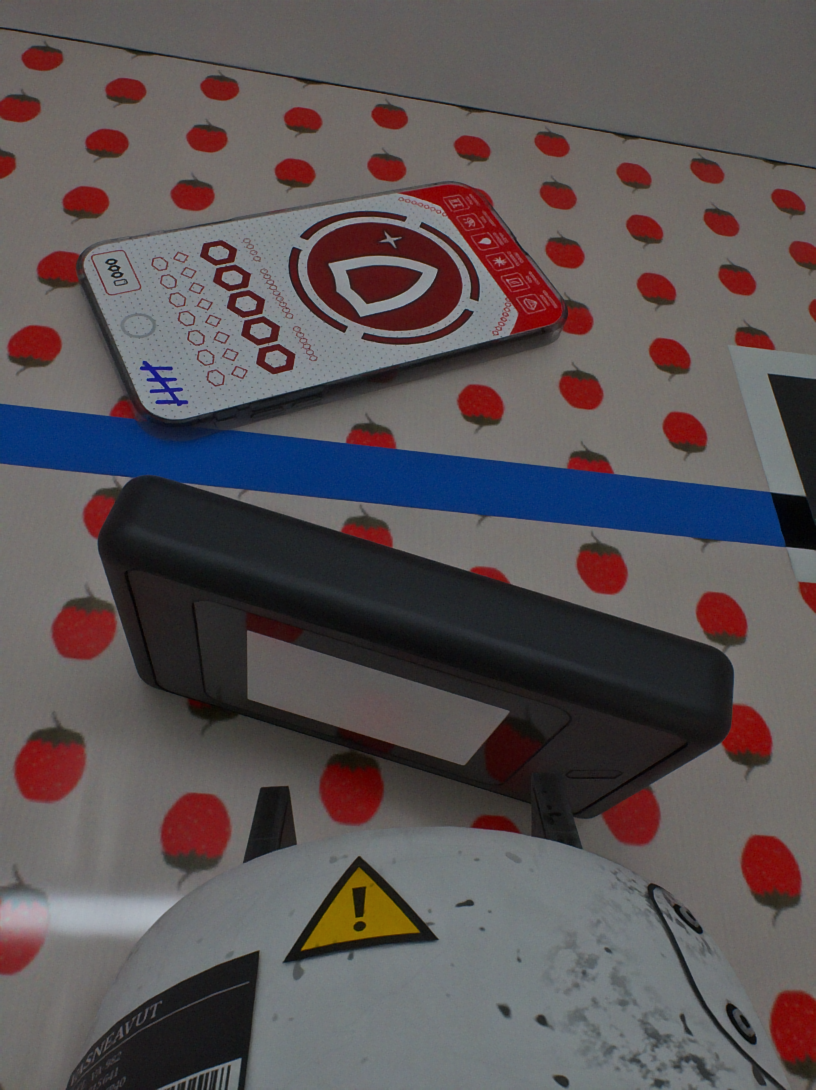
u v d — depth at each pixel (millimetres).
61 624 200
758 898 191
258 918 83
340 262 269
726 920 188
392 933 77
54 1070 154
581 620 141
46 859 173
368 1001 71
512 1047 66
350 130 320
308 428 242
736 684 220
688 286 303
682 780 203
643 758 150
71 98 304
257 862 94
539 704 142
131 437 231
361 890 82
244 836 181
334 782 190
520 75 329
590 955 77
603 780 165
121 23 317
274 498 228
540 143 336
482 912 79
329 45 322
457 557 227
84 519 215
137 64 321
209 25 317
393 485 236
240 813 183
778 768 209
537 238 304
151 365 235
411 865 86
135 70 319
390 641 138
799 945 187
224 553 138
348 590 138
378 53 323
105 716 190
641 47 318
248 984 75
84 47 322
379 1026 68
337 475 235
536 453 250
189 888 174
